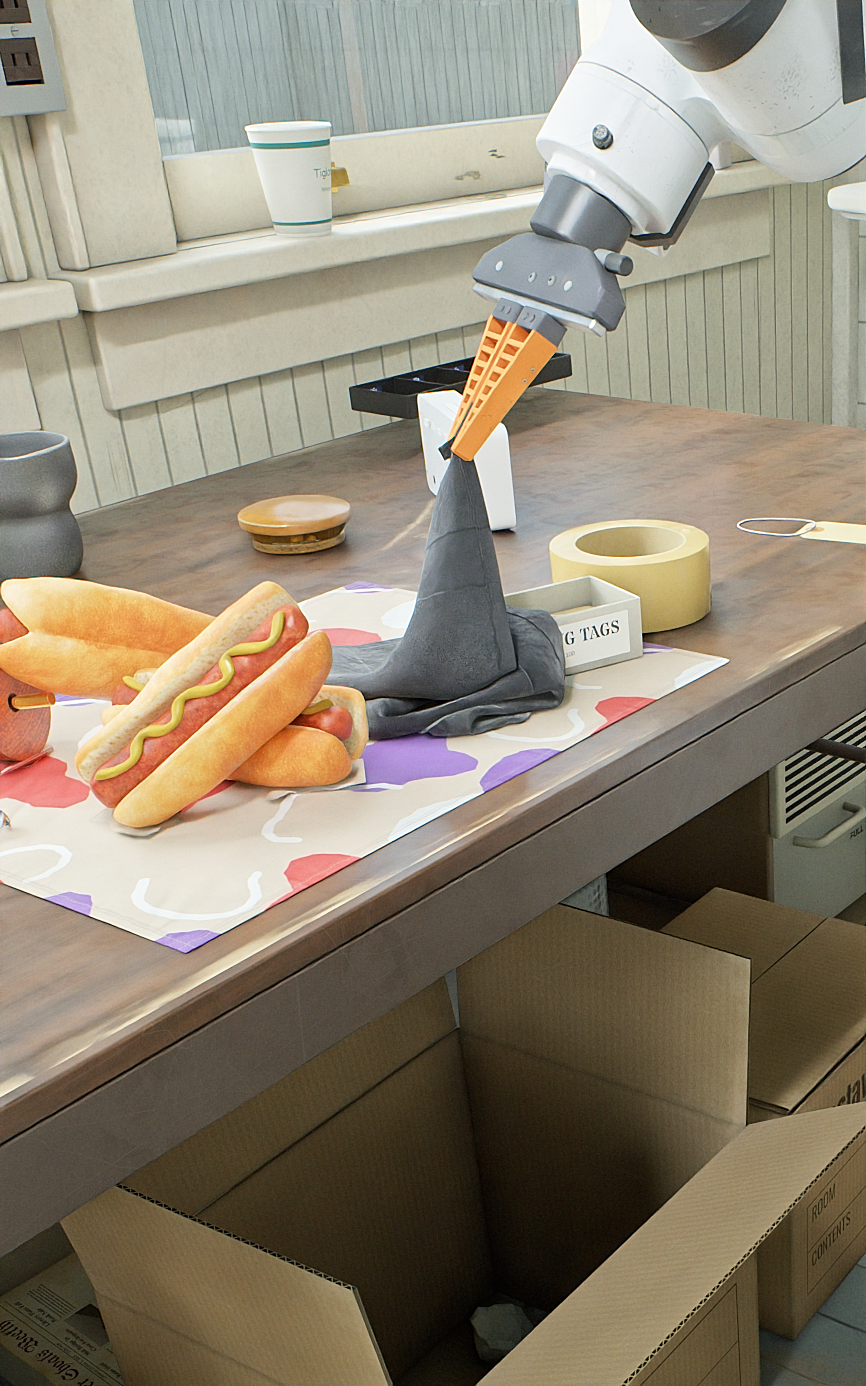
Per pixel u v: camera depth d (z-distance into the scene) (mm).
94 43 1348
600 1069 1434
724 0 783
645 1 804
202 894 824
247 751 882
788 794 1910
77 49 1337
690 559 1129
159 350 1488
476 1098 1543
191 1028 746
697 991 1341
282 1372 1117
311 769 905
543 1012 1441
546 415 1708
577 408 1734
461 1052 1521
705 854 1990
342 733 910
